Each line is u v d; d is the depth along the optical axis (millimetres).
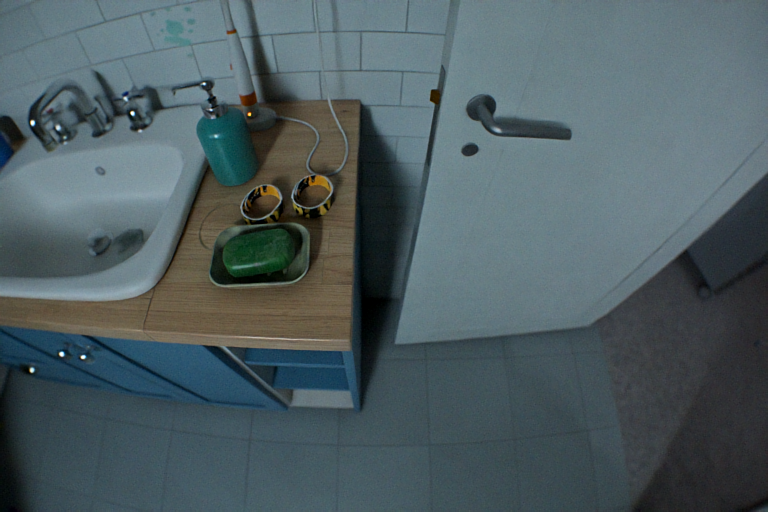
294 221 466
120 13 427
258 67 552
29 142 569
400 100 620
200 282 417
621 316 1307
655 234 723
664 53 337
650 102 408
